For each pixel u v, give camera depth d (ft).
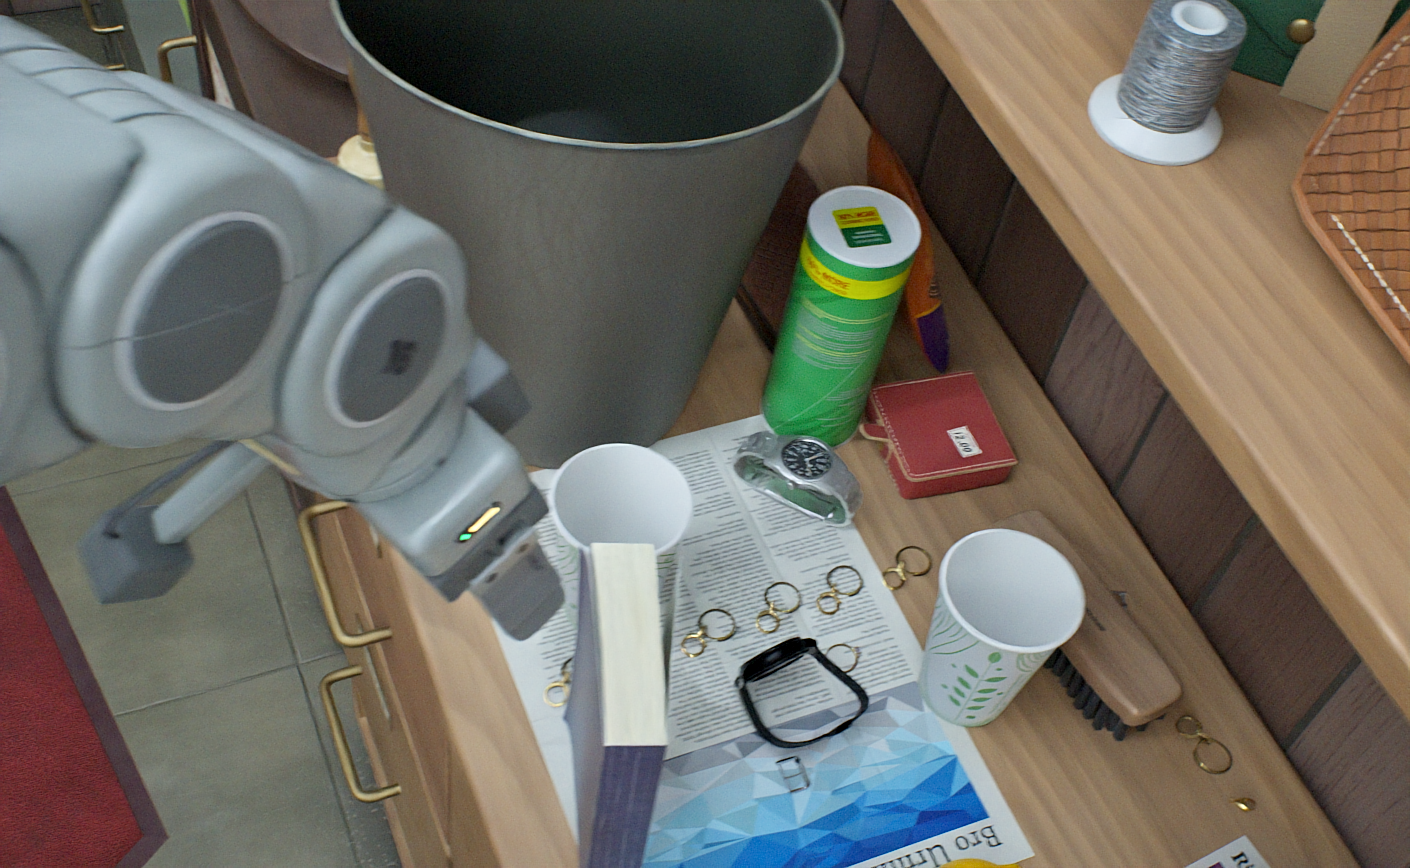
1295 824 3.235
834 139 4.258
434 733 3.689
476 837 3.465
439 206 2.965
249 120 1.525
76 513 6.712
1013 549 3.151
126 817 5.967
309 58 4.569
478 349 1.908
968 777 3.207
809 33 3.073
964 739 3.256
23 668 6.267
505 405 1.942
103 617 6.449
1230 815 3.229
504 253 2.987
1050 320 3.753
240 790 6.090
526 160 2.781
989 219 3.895
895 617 3.406
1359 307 2.123
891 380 3.793
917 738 3.245
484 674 3.222
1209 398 2.011
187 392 1.302
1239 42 2.143
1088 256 2.171
